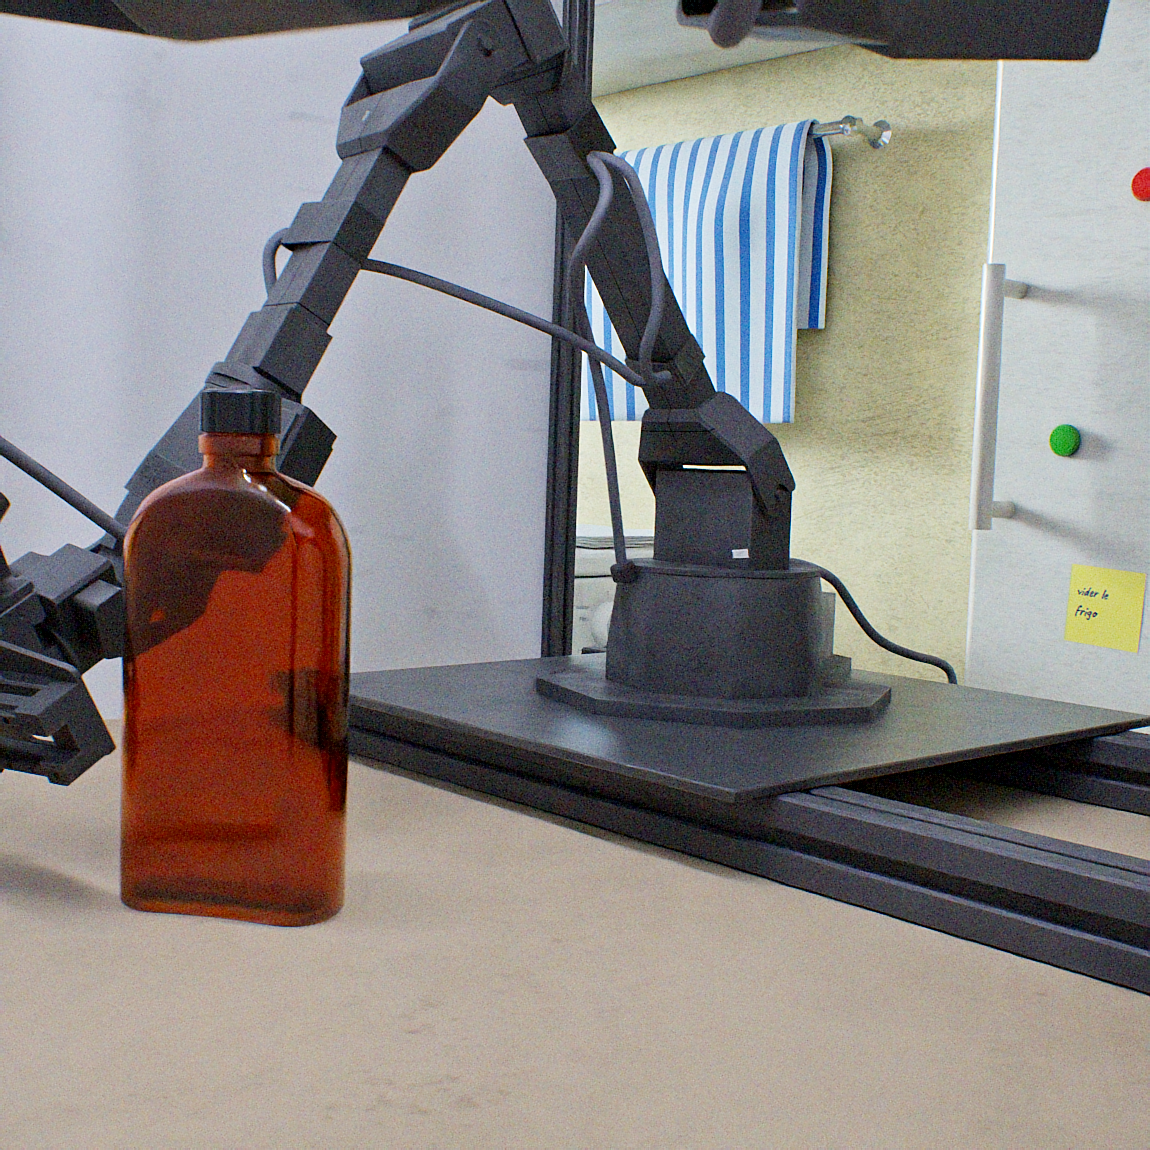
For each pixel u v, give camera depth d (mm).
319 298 734
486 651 1269
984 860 609
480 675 992
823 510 1915
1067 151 1478
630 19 1803
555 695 905
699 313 1938
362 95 813
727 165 1908
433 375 1212
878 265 1846
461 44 735
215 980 540
